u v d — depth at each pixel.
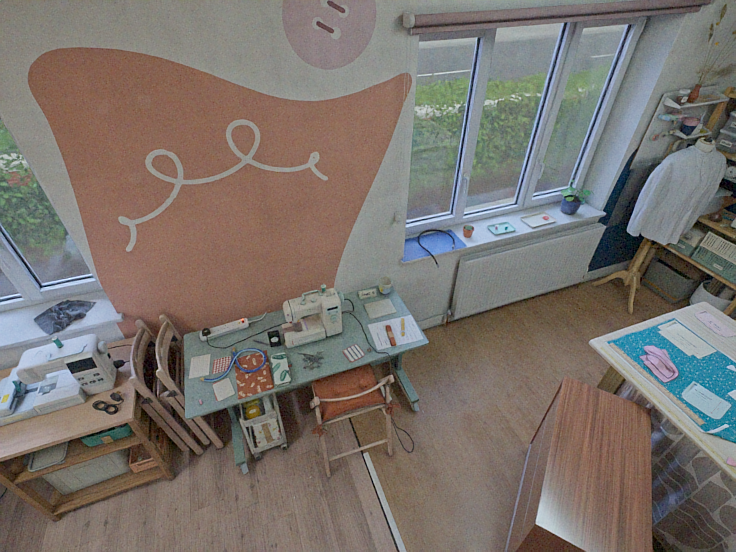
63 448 2.153
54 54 1.542
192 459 2.595
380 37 1.923
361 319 2.552
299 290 2.699
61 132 1.695
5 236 2.104
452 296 3.354
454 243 2.989
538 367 3.156
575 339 3.381
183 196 2.037
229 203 2.148
